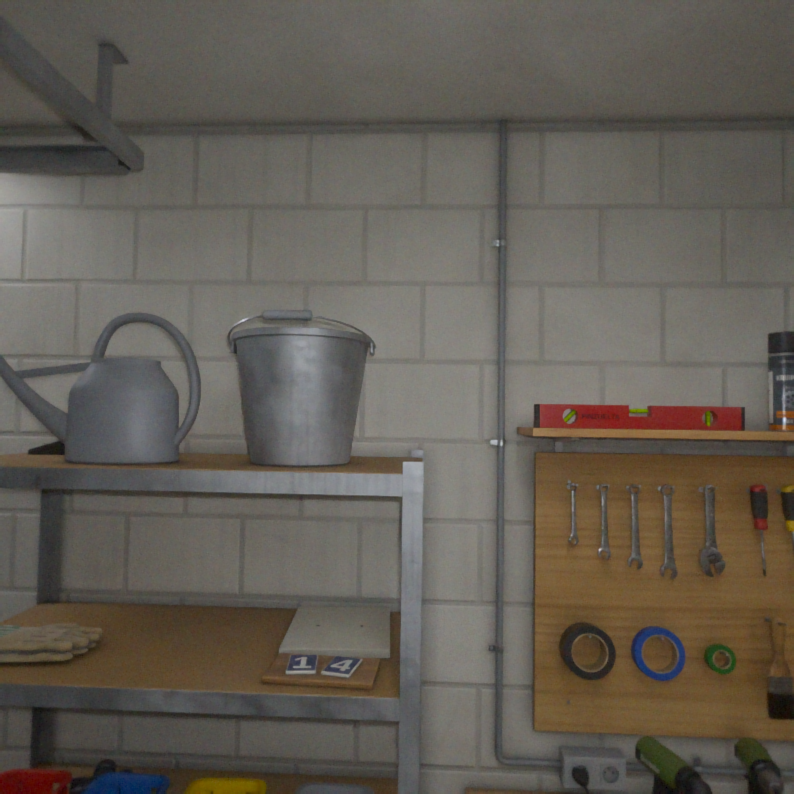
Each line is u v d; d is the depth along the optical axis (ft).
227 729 4.757
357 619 4.318
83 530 4.886
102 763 4.507
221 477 3.333
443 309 4.819
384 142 4.904
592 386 4.733
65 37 3.849
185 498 4.856
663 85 4.290
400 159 4.891
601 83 4.276
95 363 3.714
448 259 4.835
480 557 4.718
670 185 4.772
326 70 4.169
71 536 4.889
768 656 4.452
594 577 4.540
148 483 3.352
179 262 4.945
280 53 3.983
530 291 4.790
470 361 4.790
